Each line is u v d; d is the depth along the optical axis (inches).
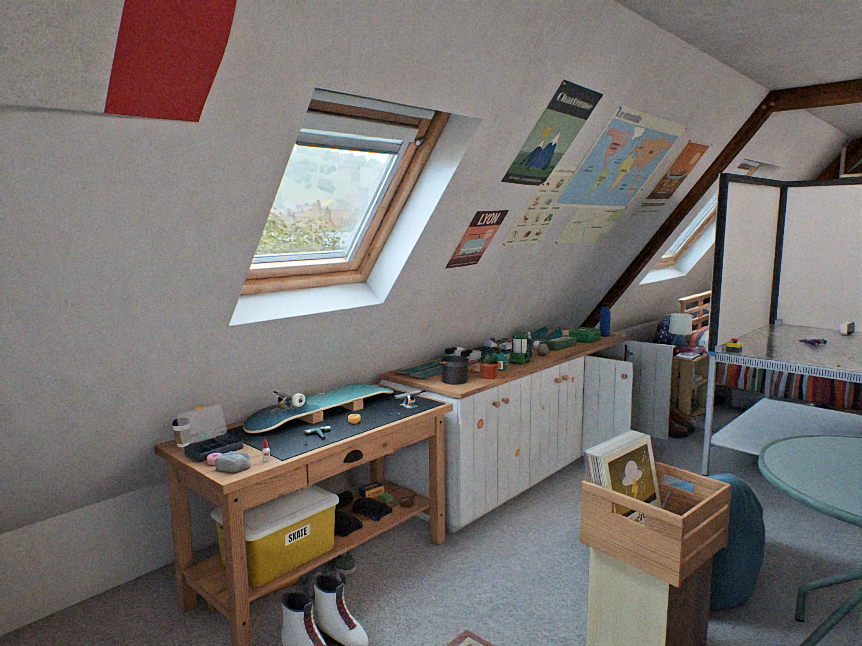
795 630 91.44
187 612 97.07
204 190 68.76
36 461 83.97
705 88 130.43
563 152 112.28
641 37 101.21
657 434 166.06
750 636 90.23
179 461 87.54
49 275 64.29
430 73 77.39
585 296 182.32
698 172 165.54
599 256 164.81
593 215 142.09
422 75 76.78
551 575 106.15
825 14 96.80
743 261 152.61
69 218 61.03
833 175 259.72
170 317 79.97
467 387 118.21
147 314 77.04
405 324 122.92
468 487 119.49
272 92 65.09
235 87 61.98
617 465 81.25
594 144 117.36
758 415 163.29
